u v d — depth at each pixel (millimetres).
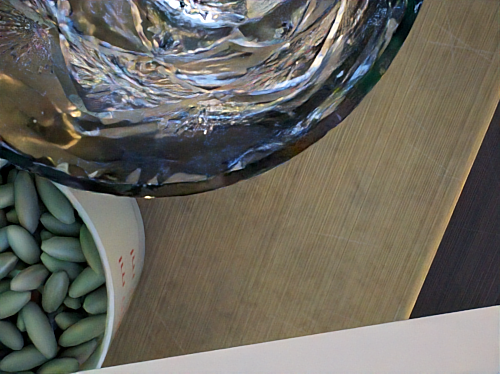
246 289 288
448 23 268
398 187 278
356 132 276
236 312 290
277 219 283
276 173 281
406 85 273
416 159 276
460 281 840
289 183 281
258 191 283
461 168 275
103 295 255
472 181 824
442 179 276
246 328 290
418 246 280
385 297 284
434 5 268
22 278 251
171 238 288
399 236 280
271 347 58
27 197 252
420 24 269
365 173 278
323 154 279
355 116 276
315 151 279
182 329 293
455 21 268
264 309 289
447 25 269
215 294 289
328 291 285
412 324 57
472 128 273
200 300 290
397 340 56
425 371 53
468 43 269
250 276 287
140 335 294
